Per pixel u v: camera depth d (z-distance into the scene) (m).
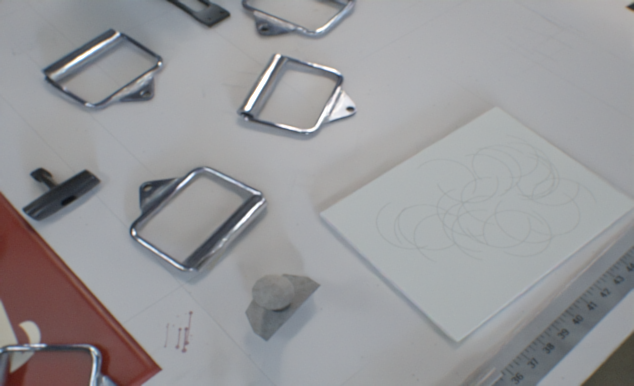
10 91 0.608
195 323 0.466
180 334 0.461
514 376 0.440
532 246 0.495
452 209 0.516
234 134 0.577
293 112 0.594
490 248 0.494
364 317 0.470
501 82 0.620
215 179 0.546
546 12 0.685
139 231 0.514
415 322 0.468
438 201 0.521
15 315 0.468
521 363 0.446
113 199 0.533
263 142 0.571
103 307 0.473
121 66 0.629
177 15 0.677
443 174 0.537
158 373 0.444
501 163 0.545
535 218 0.511
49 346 0.441
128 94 0.596
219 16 0.661
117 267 0.494
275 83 0.617
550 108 0.599
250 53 0.642
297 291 0.446
